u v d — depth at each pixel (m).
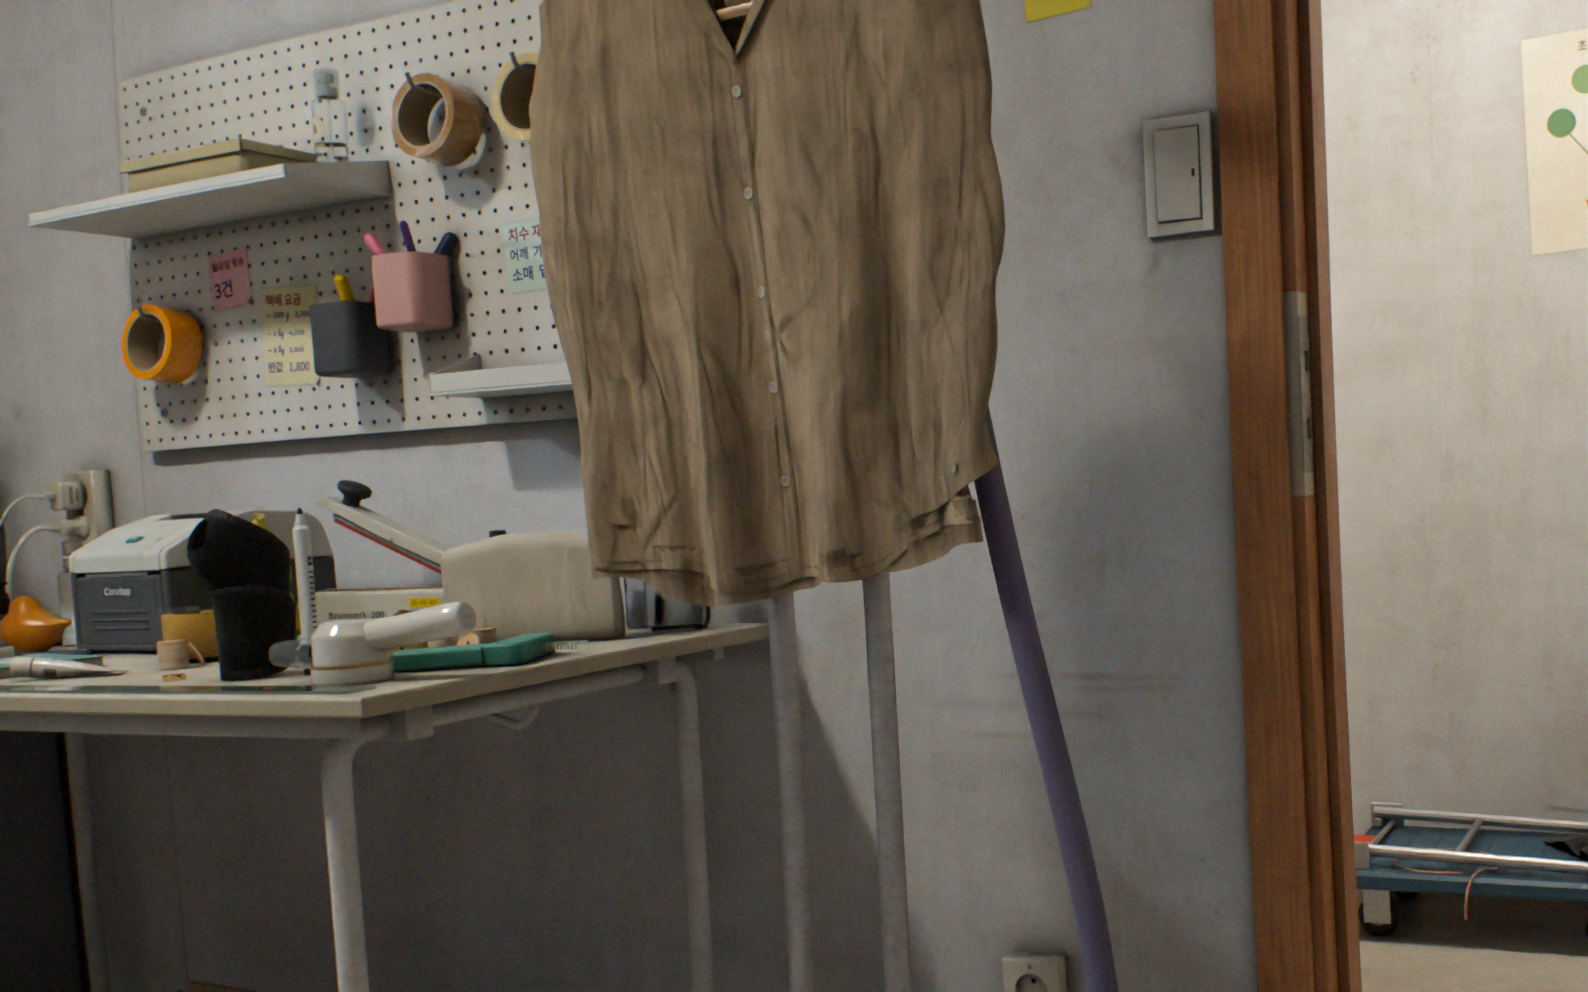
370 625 1.415
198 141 2.165
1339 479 3.336
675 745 1.954
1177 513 1.675
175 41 2.197
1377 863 2.985
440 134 1.917
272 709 1.352
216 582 1.490
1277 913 1.653
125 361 2.165
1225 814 1.679
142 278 2.227
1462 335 3.217
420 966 2.143
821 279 1.358
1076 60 1.682
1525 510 3.194
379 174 2.020
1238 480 1.634
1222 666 1.668
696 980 1.865
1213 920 1.693
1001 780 1.781
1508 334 3.182
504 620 1.724
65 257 2.317
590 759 2.007
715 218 1.402
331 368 2.003
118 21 2.241
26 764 2.325
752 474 1.414
